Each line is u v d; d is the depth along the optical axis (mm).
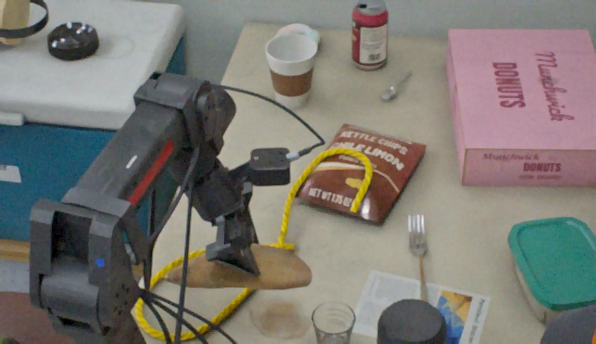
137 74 1883
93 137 1870
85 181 1034
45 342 1832
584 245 1513
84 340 1082
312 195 1659
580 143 1665
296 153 1236
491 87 1786
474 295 1522
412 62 1986
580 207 1664
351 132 1753
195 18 2141
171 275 1267
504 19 2015
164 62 1967
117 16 2037
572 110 1732
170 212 1092
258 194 1702
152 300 1084
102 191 1022
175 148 1129
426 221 1646
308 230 1635
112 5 2069
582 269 1476
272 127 1839
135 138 1087
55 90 1850
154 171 1089
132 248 1018
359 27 1909
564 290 1446
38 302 1026
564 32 1914
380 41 1926
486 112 1732
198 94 1152
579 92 1770
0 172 1970
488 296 1520
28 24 2020
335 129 1831
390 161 1690
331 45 2036
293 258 1325
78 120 1848
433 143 1796
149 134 1092
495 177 1696
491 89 1782
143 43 1961
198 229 1641
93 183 1031
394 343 1070
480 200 1681
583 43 1885
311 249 1602
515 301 1512
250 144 1803
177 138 1129
